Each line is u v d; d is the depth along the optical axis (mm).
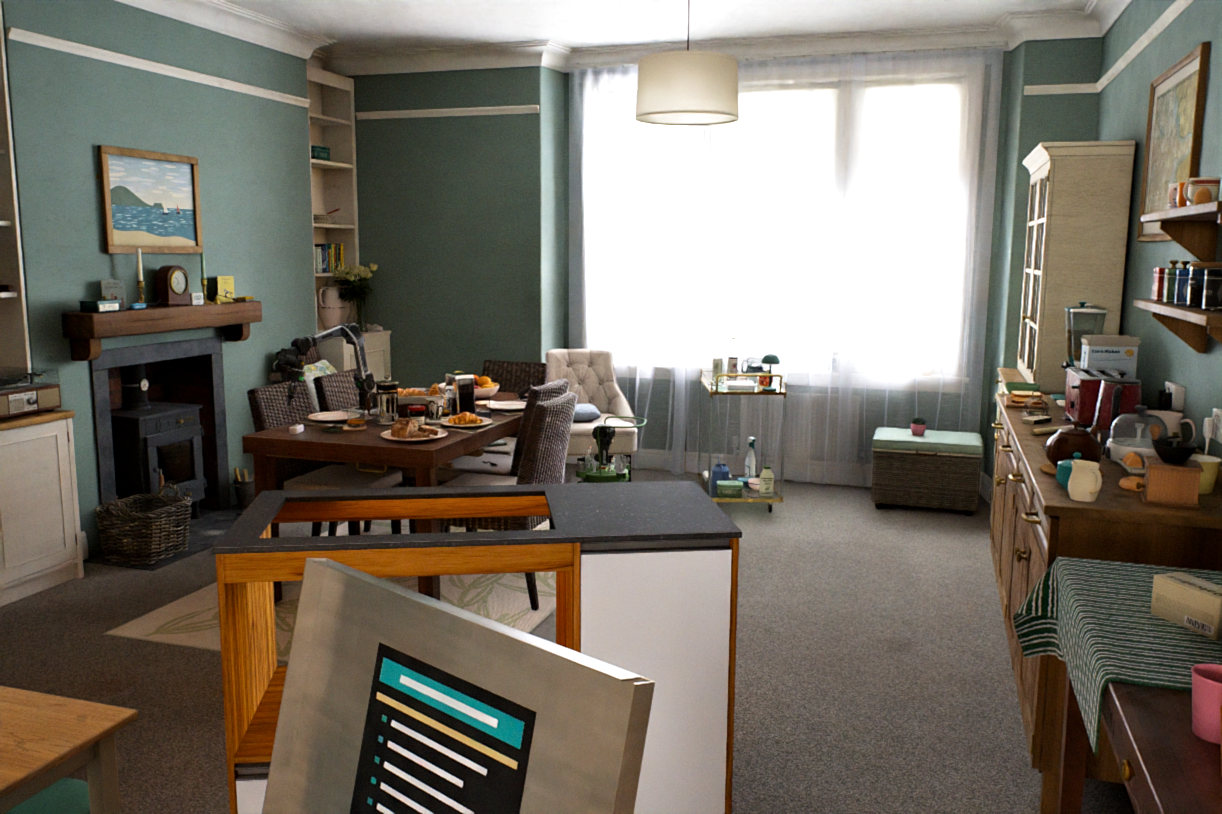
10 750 2069
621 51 6735
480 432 4390
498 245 6990
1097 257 4596
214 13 5631
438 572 2227
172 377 5924
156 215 5342
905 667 3784
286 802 779
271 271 6318
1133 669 1626
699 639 2334
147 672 3692
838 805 2838
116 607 4354
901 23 5992
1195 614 1786
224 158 5847
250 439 4235
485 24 6097
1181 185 3080
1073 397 3853
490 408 5000
